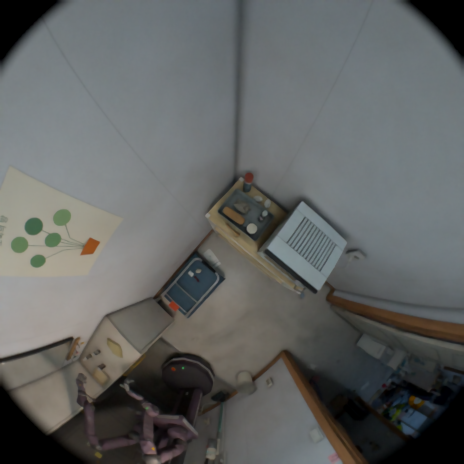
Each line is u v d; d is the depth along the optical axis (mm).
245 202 1012
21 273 146
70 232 291
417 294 451
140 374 1315
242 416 821
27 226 151
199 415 1112
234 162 967
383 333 802
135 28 97
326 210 713
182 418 506
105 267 527
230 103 506
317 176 588
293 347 1469
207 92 384
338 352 1410
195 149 568
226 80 392
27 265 166
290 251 695
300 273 672
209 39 219
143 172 430
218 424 766
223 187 1126
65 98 109
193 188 778
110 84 166
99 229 397
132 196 454
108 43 90
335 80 236
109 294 667
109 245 484
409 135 186
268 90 401
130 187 422
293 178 718
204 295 1468
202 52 247
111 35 79
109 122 229
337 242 703
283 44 225
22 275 150
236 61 341
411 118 152
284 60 271
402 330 528
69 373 397
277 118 487
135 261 737
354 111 271
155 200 580
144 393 1214
